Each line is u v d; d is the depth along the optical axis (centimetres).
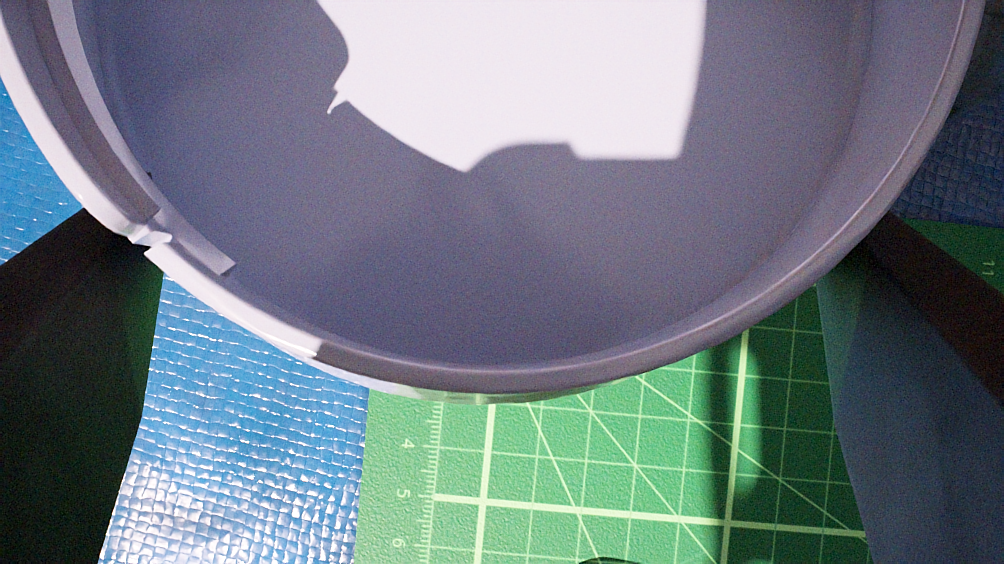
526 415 28.4
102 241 11.1
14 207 28.5
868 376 11.3
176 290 28.5
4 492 9.6
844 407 11.9
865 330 11.3
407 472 28.3
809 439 28.5
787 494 28.5
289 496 28.5
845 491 28.5
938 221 29.0
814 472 28.5
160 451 28.4
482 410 28.4
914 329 10.4
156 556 28.4
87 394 10.9
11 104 28.5
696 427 28.5
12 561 9.8
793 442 28.5
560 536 28.3
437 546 28.3
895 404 10.8
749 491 28.5
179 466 28.4
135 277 11.9
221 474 28.5
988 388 9.2
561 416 28.4
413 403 28.3
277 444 28.5
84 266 10.7
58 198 28.5
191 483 28.4
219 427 28.5
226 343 28.5
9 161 28.5
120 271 11.4
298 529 28.5
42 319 9.9
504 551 28.3
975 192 29.0
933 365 10.1
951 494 9.9
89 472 11.1
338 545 28.5
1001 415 9.1
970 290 10.5
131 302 11.7
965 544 9.7
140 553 28.4
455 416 28.3
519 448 28.4
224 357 28.5
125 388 11.7
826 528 28.5
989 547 9.4
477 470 28.3
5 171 28.5
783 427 28.5
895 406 10.8
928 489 10.3
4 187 28.5
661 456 28.4
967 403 9.6
